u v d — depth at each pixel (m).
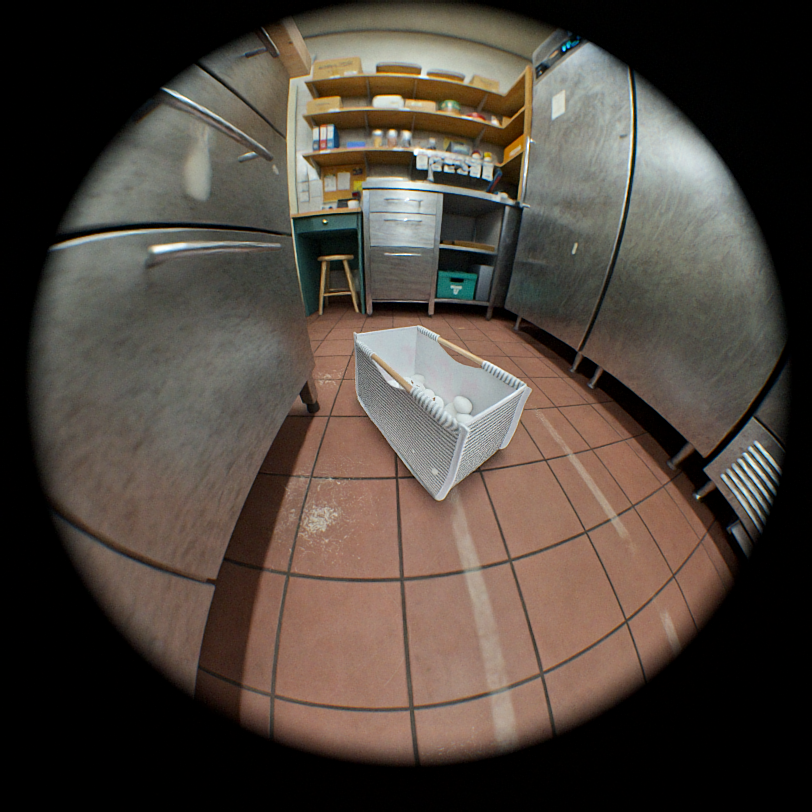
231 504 0.177
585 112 0.291
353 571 0.251
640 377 0.443
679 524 0.213
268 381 0.288
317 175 1.161
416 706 0.086
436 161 0.909
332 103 0.692
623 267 0.451
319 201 1.297
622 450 0.442
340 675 0.117
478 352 0.966
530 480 0.398
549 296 0.864
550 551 0.264
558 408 0.617
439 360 0.564
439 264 1.699
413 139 1.053
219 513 0.155
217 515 0.151
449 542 0.298
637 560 0.197
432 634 0.176
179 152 0.061
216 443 0.172
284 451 0.440
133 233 0.058
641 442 0.457
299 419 0.536
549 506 0.340
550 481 0.390
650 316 0.390
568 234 0.660
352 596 0.218
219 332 0.180
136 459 0.078
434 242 1.129
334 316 1.423
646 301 0.395
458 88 0.668
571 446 0.474
